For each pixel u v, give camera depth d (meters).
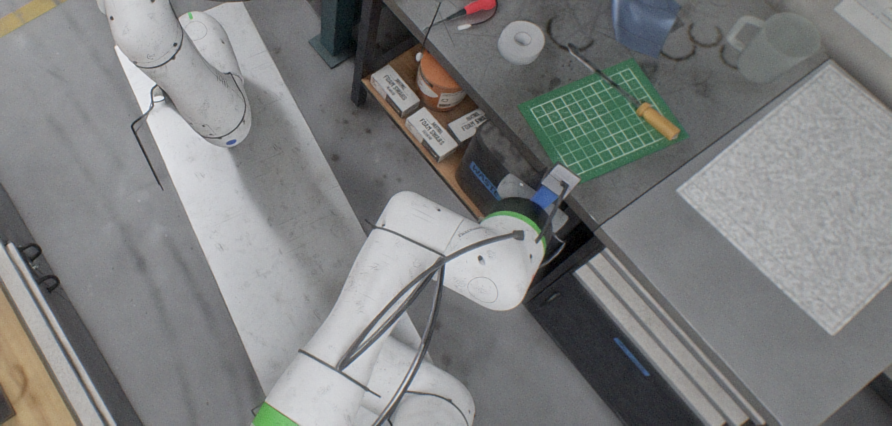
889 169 1.660
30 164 2.698
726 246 1.614
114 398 2.101
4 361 1.545
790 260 1.592
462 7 1.871
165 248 2.557
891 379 2.204
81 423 1.539
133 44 1.229
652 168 1.688
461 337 2.402
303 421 1.047
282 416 1.057
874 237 1.604
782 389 1.499
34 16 2.940
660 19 1.815
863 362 1.512
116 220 2.603
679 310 1.566
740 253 1.607
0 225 2.078
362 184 2.616
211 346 2.425
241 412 2.343
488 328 2.410
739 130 1.715
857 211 1.627
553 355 2.369
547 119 1.742
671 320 1.630
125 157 2.693
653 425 2.063
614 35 1.823
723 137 1.710
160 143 1.839
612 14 1.833
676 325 1.625
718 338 1.542
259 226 1.747
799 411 1.482
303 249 1.722
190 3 2.933
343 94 2.753
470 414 1.351
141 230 2.585
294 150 1.817
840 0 1.698
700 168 1.684
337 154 2.663
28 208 2.634
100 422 1.544
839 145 1.686
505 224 1.150
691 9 1.841
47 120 2.763
